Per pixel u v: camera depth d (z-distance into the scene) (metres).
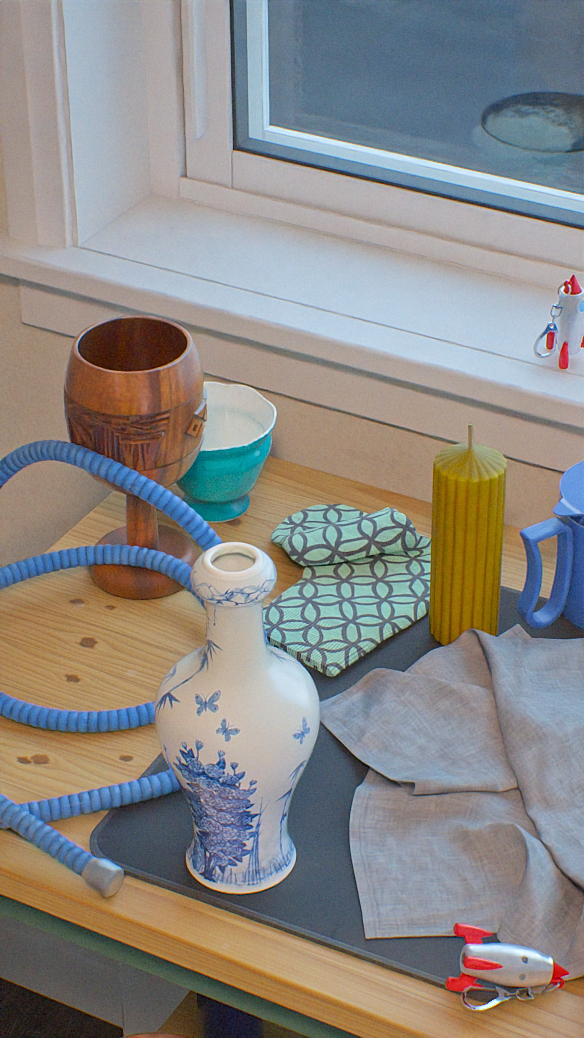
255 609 1.325
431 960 1.368
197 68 1.910
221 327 1.840
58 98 1.849
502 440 1.796
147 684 1.596
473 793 1.477
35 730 1.555
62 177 1.887
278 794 1.374
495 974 1.332
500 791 1.492
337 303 1.840
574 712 1.517
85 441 1.604
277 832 1.409
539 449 1.783
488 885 1.420
